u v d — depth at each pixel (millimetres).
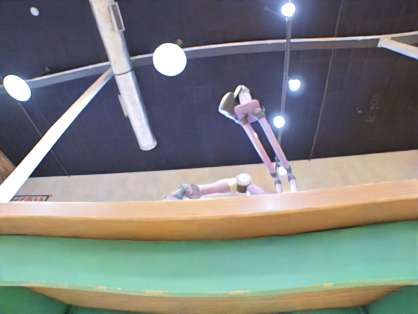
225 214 269
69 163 5158
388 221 280
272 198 277
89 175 5391
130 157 4953
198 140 4584
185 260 286
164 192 4683
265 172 4753
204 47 3248
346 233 279
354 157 4696
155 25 3121
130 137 4572
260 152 615
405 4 2769
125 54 2675
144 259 293
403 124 4119
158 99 3978
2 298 549
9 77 2819
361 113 3999
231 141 4579
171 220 276
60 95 3910
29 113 4183
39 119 4285
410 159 4383
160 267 282
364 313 644
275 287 243
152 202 297
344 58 3320
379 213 266
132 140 4624
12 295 573
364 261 246
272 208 266
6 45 3264
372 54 3237
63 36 3186
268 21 3037
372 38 2990
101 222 290
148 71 3623
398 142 4444
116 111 4155
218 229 288
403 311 512
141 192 4757
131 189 4858
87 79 3704
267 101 3945
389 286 504
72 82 3736
